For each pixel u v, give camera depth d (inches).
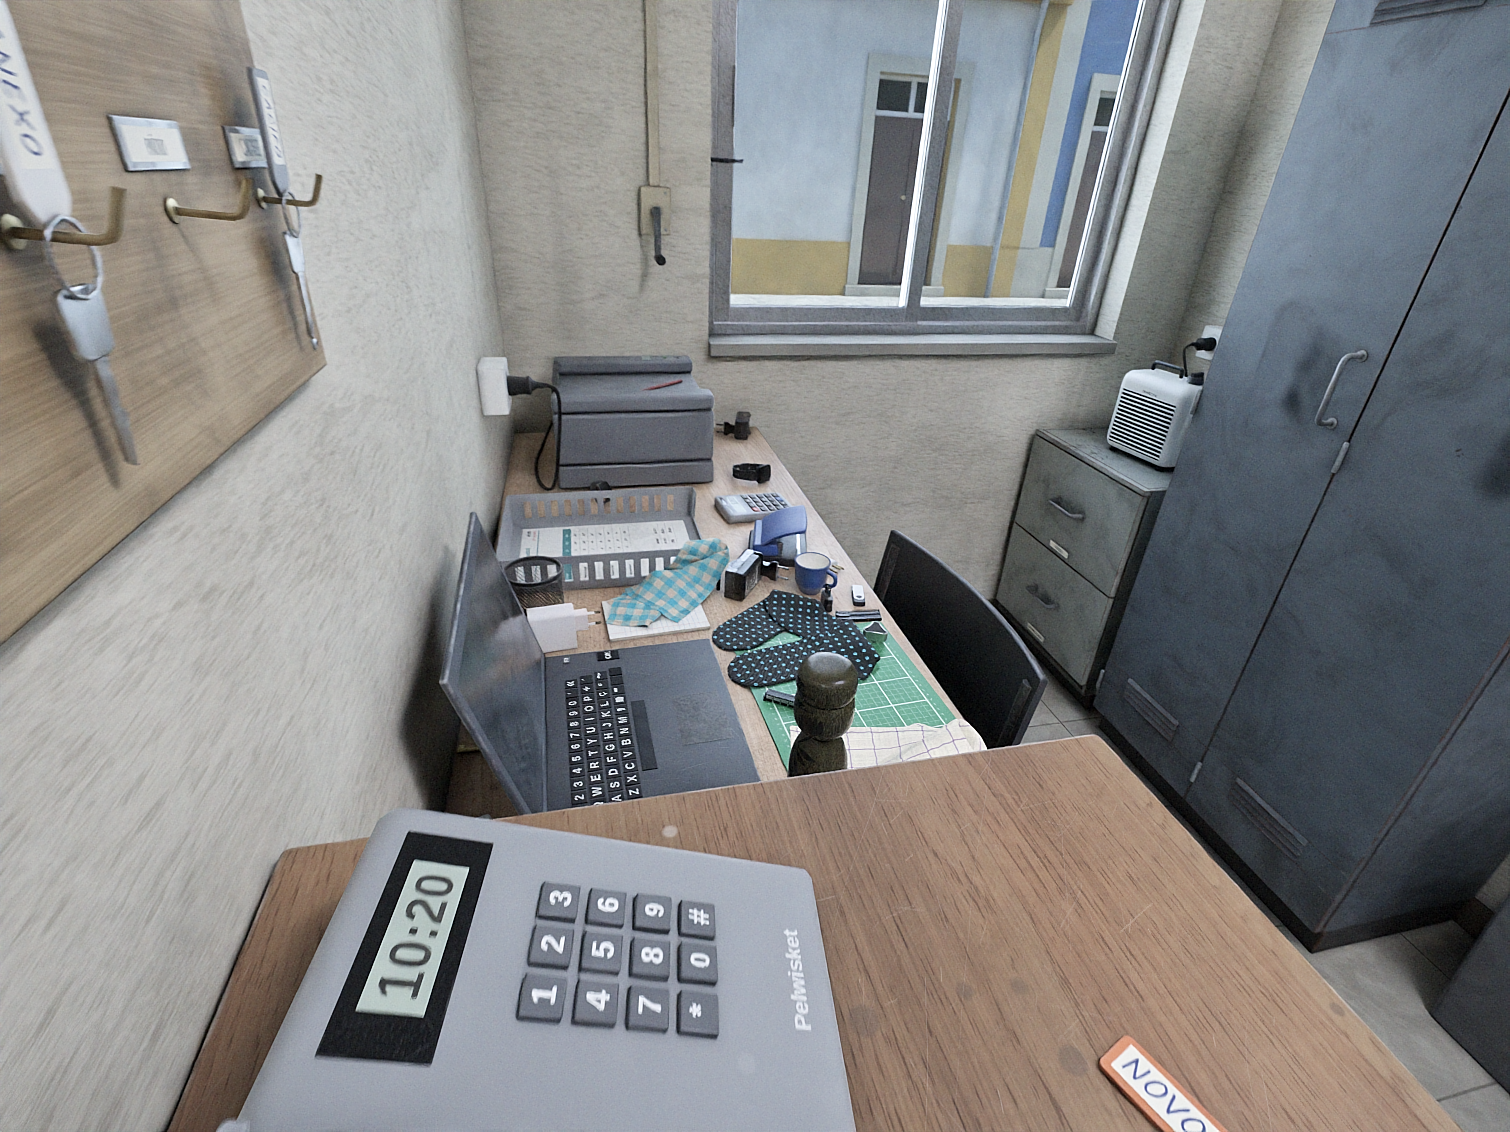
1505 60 40.53
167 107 11.95
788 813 16.42
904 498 87.05
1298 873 56.39
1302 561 54.25
